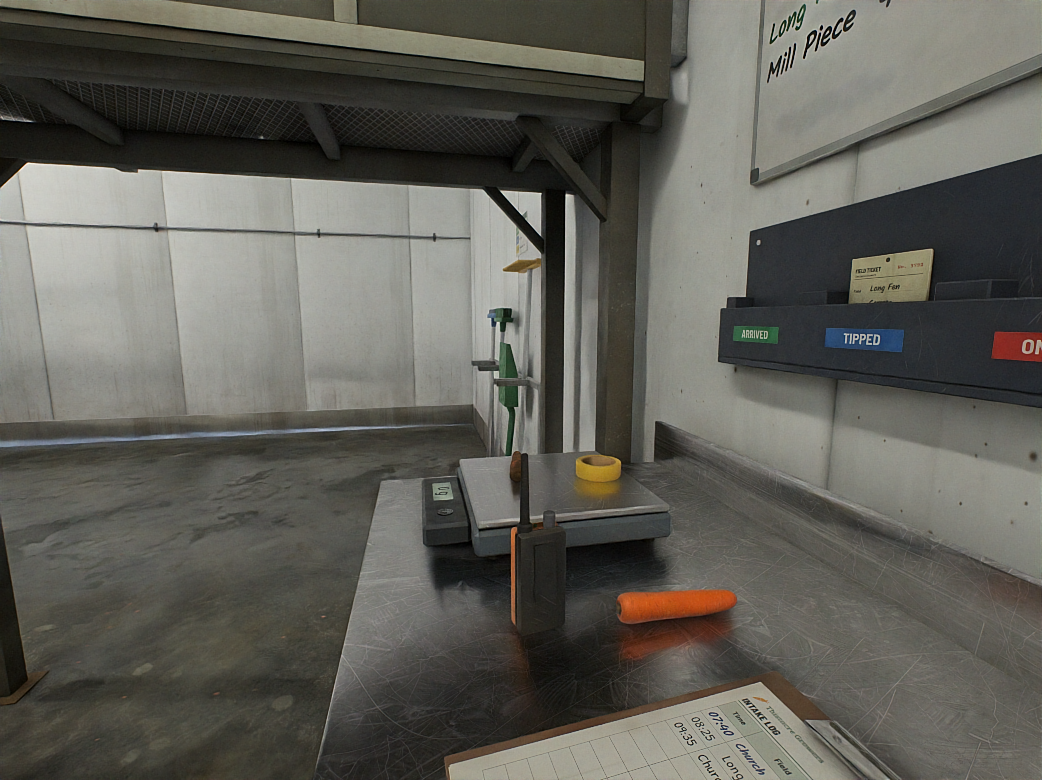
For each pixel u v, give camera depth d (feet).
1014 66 1.585
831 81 2.275
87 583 7.490
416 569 2.169
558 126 4.758
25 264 14.987
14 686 5.276
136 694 5.273
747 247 2.957
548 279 5.896
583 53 3.236
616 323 4.016
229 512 10.238
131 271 15.632
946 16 1.780
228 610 6.792
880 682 1.493
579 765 1.201
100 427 16.045
